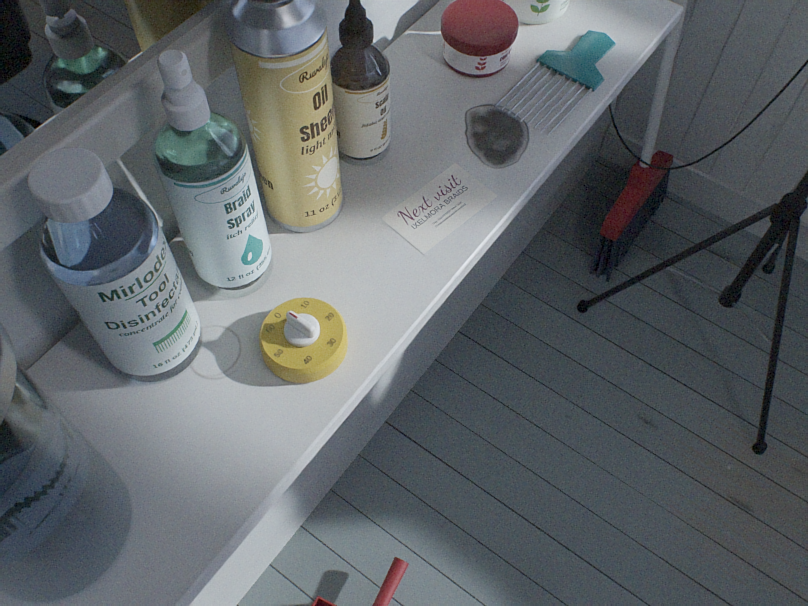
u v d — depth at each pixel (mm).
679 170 1764
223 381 563
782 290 1301
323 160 576
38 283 541
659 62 1608
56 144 458
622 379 1563
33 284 538
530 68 742
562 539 1392
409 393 1545
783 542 1391
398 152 683
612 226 1584
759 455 1479
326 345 556
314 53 494
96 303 463
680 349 1601
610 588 1347
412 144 688
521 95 722
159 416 548
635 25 776
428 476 1453
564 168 1672
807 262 1720
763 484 1448
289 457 533
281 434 541
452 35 704
